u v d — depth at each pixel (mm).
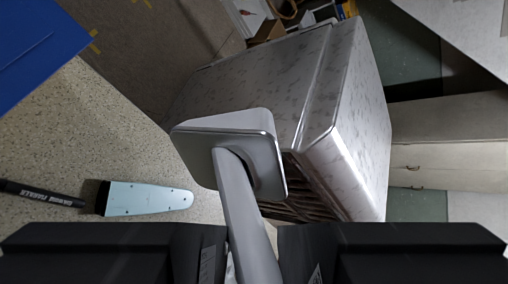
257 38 1854
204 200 570
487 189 2160
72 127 373
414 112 2237
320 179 728
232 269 630
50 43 274
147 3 1249
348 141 707
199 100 1137
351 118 738
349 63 741
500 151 1788
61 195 349
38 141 341
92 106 395
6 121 317
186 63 1428
